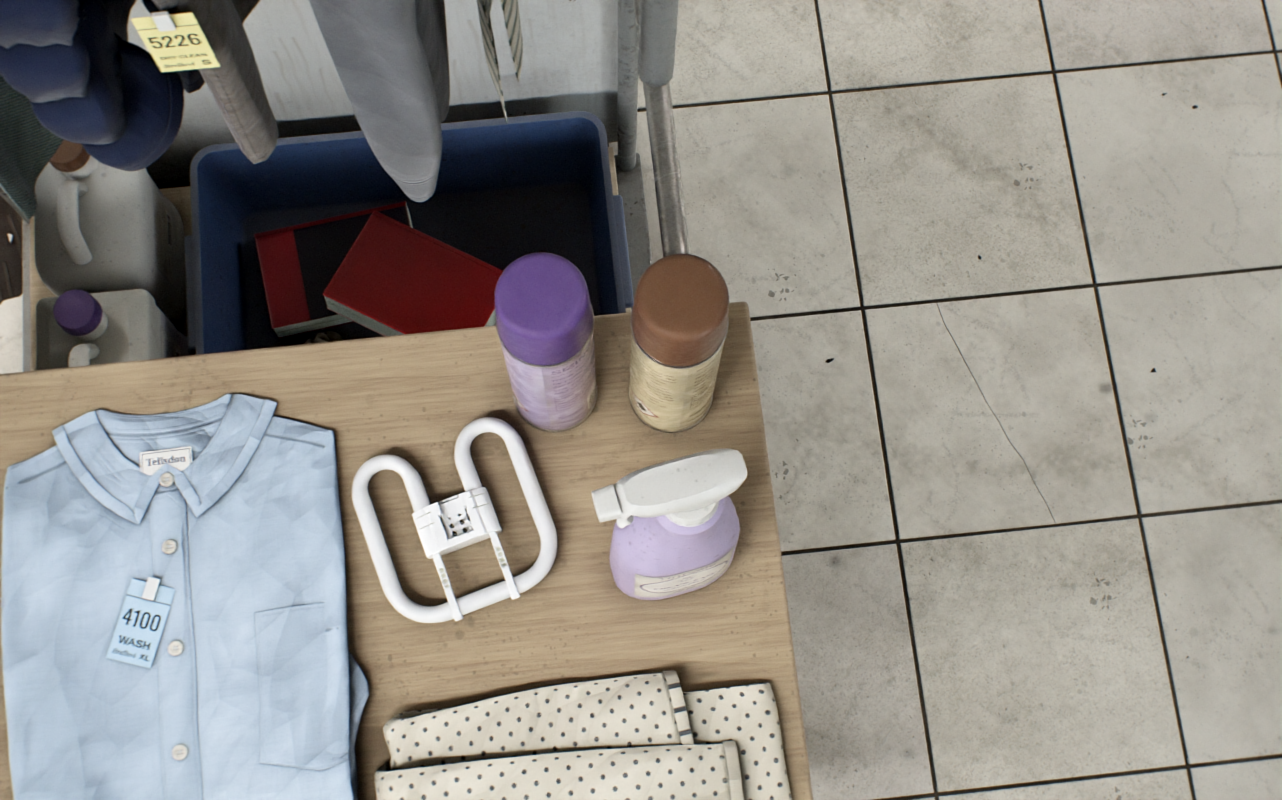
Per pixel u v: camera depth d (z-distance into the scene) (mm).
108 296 1837
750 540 1215
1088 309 2221
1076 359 2201
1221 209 2264
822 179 2267
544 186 2123
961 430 2171
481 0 1241
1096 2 2348
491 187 2116
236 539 1192
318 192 2078
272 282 2035
